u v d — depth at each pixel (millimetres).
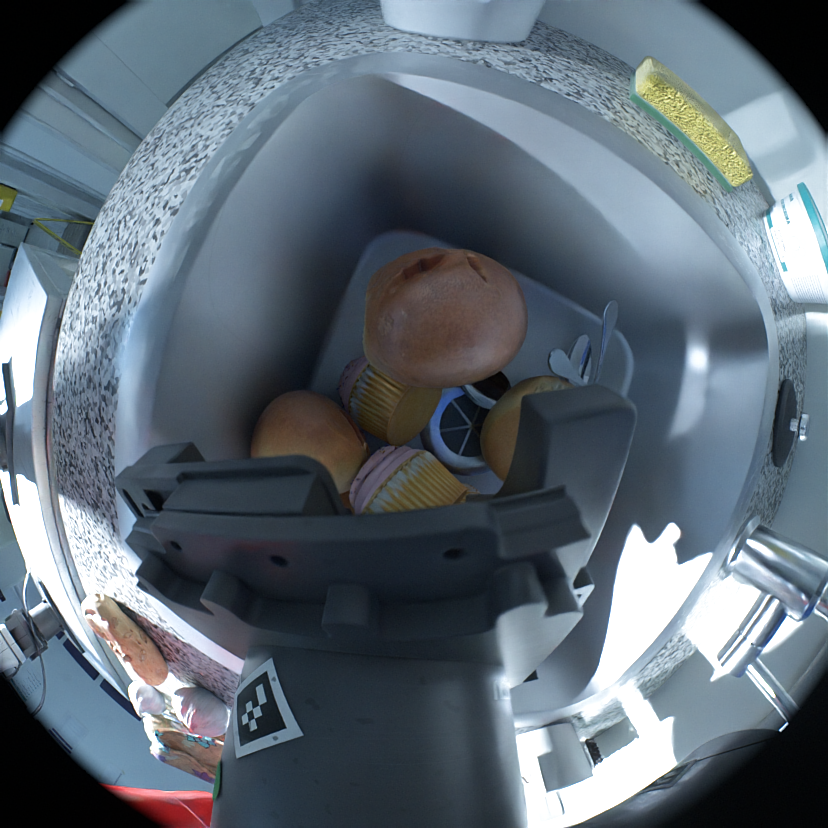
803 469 72
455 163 121
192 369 95
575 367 218
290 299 148
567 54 61
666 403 168
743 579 67
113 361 78
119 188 69
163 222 73
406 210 183
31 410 70
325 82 66
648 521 148
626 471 190
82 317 75
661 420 169
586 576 57
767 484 84
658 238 98
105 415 80
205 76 61
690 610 88
